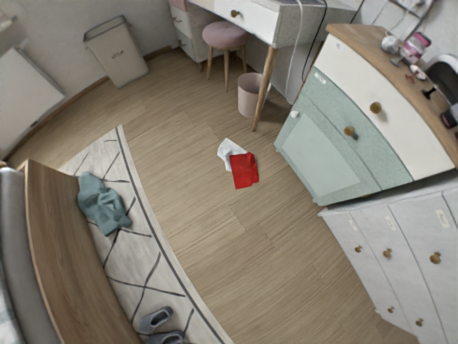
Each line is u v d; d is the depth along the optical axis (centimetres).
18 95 65.0
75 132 102.4
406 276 37.1
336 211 68.2
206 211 85.9
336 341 60.2
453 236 19.9
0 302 17.6
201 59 109.4
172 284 71.9
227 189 90.2
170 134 101.3
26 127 86.7
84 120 106.4
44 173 59.9
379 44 25.9
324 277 74.4
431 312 27.0
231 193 89.5
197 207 86.5
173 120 105.1
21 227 37.6
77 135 101.3
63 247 53.5
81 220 75.2
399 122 26.2
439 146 19.5
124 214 81.3
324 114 47.6
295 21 35.5
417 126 22.6
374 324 61.7
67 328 32.2
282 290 72.6
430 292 27.6
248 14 39.4
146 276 72.4
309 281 73.9
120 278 70.7
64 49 74.2
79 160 93.4
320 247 80.2
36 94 76.7
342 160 49.4
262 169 94.6
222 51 112.1
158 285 71.2
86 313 44.1
